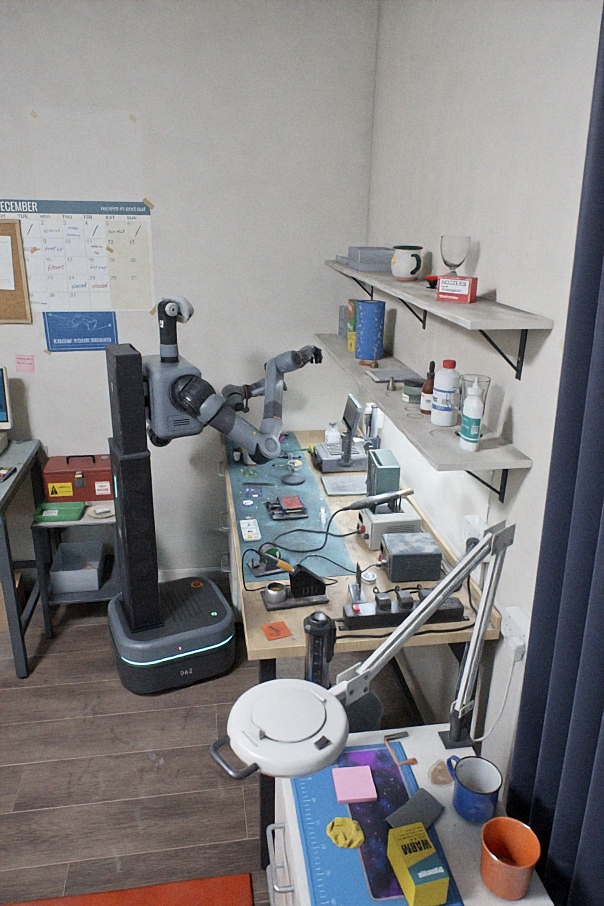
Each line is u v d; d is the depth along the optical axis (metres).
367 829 1.208
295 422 3.106
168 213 2.699
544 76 1.398
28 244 2.656
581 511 1.093
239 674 2.645
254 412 3.057
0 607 2.828
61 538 3.093
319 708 1.009
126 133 2.574
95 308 2.783
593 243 1.010
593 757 1.159
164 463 3.075
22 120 2.504
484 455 1.529
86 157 2.581
